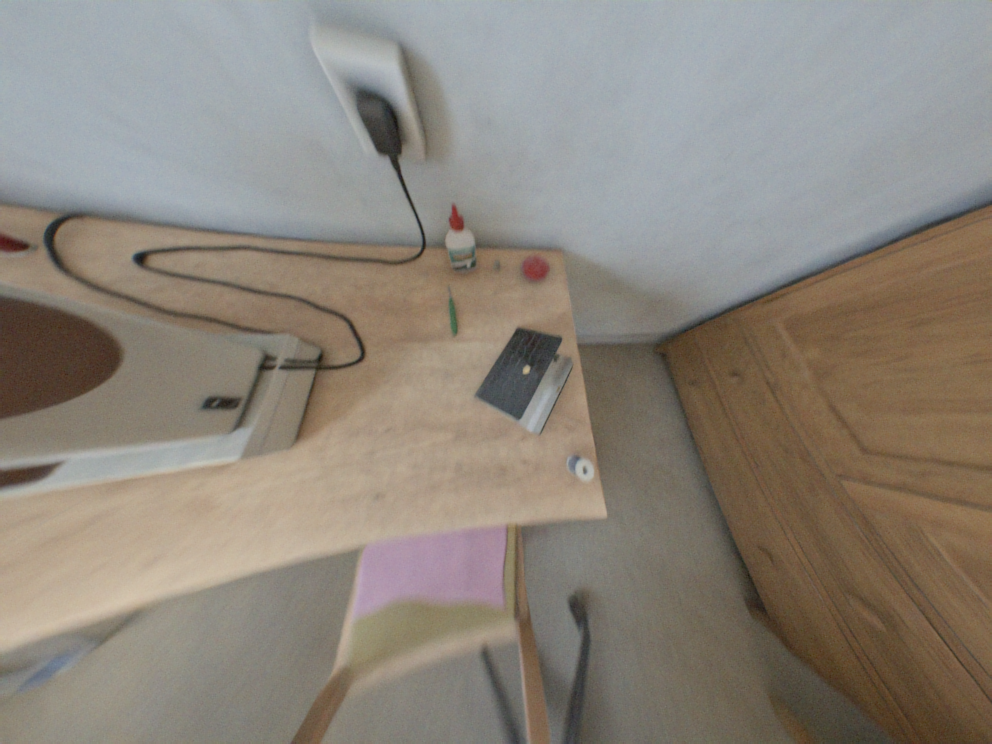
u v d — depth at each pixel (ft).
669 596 3.103
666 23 0.929
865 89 1.214
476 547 1.869
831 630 2.528
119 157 1.318
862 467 2.179
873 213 1.889
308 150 1.209
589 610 2.981
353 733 2.616
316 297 1.495
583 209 1.551
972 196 1.889
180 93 1.085
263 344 1.127
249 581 2.887
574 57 0.960
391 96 0.929
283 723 2.623
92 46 1.021
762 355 2.698
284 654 2.736
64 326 0.629
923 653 2.152
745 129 1.249
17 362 0.593
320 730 1.537
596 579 3.077
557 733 2.699
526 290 1.647
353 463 1.192
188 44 0.976
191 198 1.469
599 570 3.109
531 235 1.731
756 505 2.865
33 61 1.081
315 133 1.148
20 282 1.400
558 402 1.380
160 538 1.082
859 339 2.139
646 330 3.807
